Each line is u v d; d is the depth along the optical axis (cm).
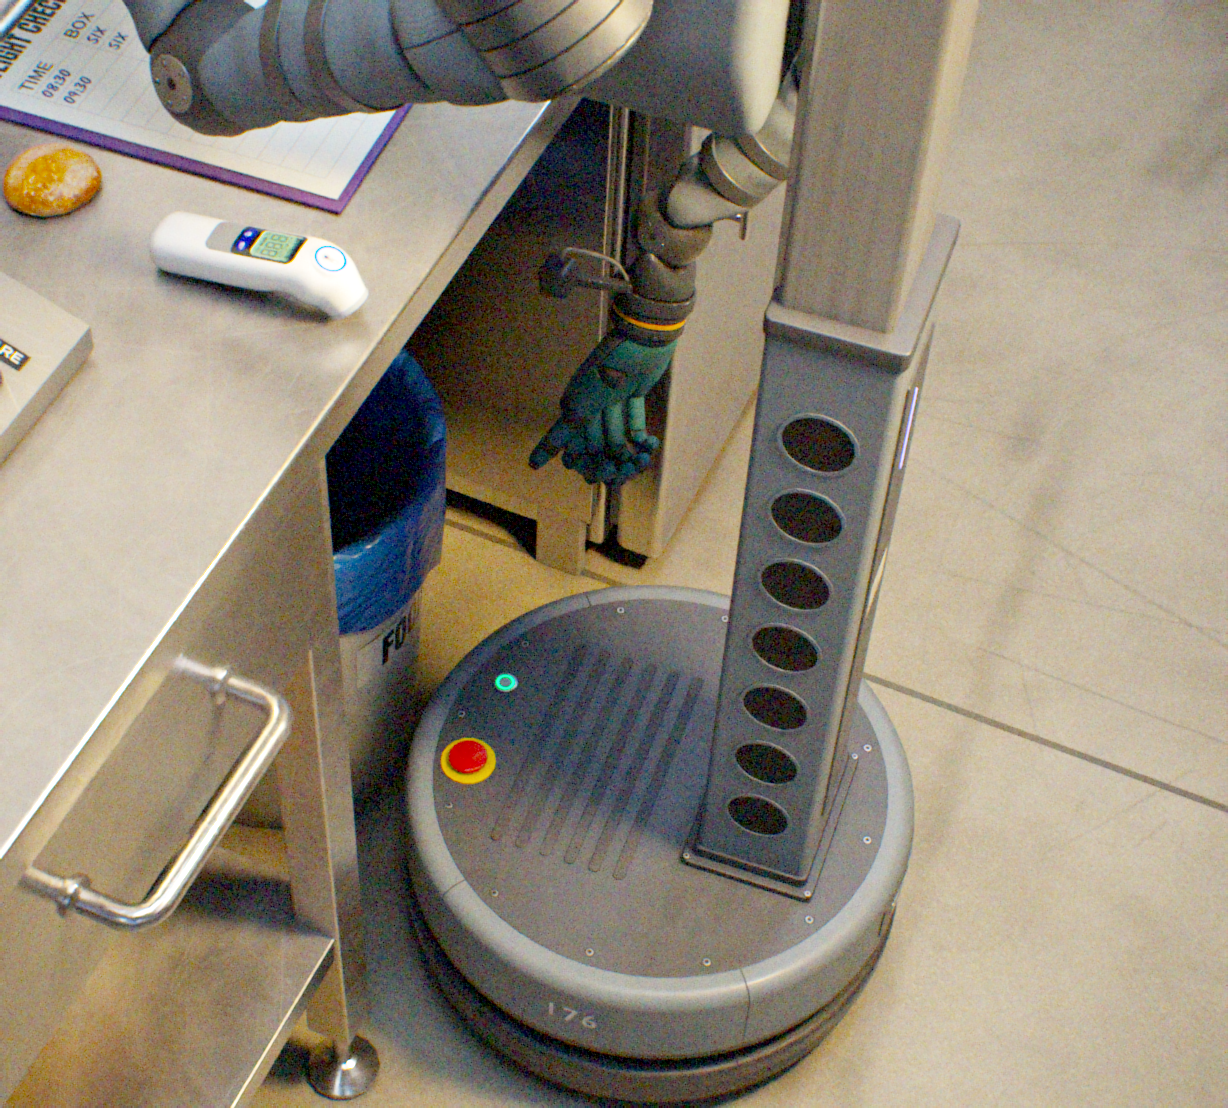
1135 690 236.3
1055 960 215.6
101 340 136.1
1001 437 258.1
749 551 163.5
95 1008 177.9
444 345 224.4
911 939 216.3
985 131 291.9
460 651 235.4
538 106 151.6
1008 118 293.8
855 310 144.8
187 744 133.0
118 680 120.4
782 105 164.0
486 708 204.0
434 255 142.1
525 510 241.4
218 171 145.6
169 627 123.0
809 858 192.2
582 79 116.3
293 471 131.6
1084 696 235.5
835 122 134.4
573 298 212.1
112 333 136.5
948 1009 211.8
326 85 125.8
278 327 137.5
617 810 197.6
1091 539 249.1
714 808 188.9
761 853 191.5
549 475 232.1
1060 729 232.7
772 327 146.3
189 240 137.3
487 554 243.8
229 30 132.8
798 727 176.8
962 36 134.3
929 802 226.3
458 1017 208.9
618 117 196.9
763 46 126.4
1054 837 224.4
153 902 124.3
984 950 215.9
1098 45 304.3
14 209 142.9
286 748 164.2
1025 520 250.4
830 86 132.6
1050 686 236.1
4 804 115.2
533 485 234.4
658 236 172.9
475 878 192.8
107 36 153.4
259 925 183.2
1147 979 214.8
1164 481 255.0
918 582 244.1
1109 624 241.7
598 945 189.3
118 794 126.1
